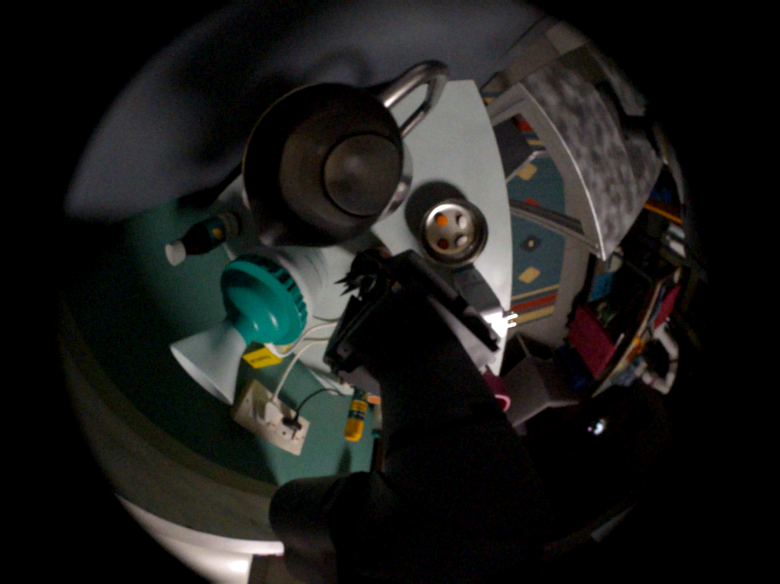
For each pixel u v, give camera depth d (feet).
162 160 0.216
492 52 0.188
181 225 0.585
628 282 2.693
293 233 0.311
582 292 3.413
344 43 0.182
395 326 0.327
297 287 0.578
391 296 0.316
